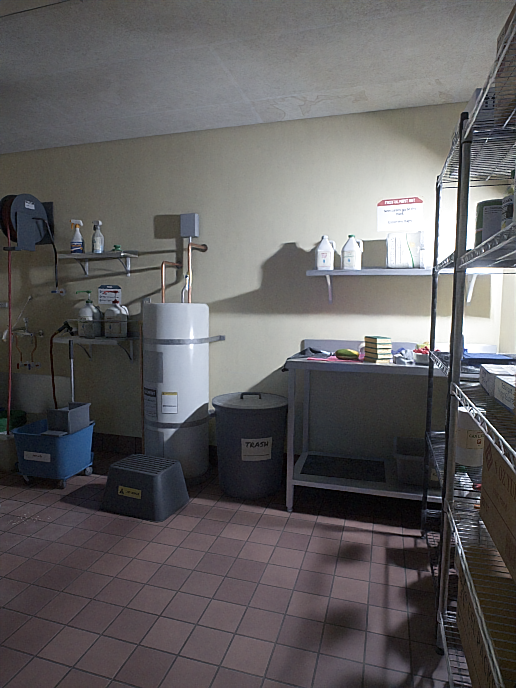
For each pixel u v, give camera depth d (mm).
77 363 3587
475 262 1858
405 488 2425
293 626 1638
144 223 3310
